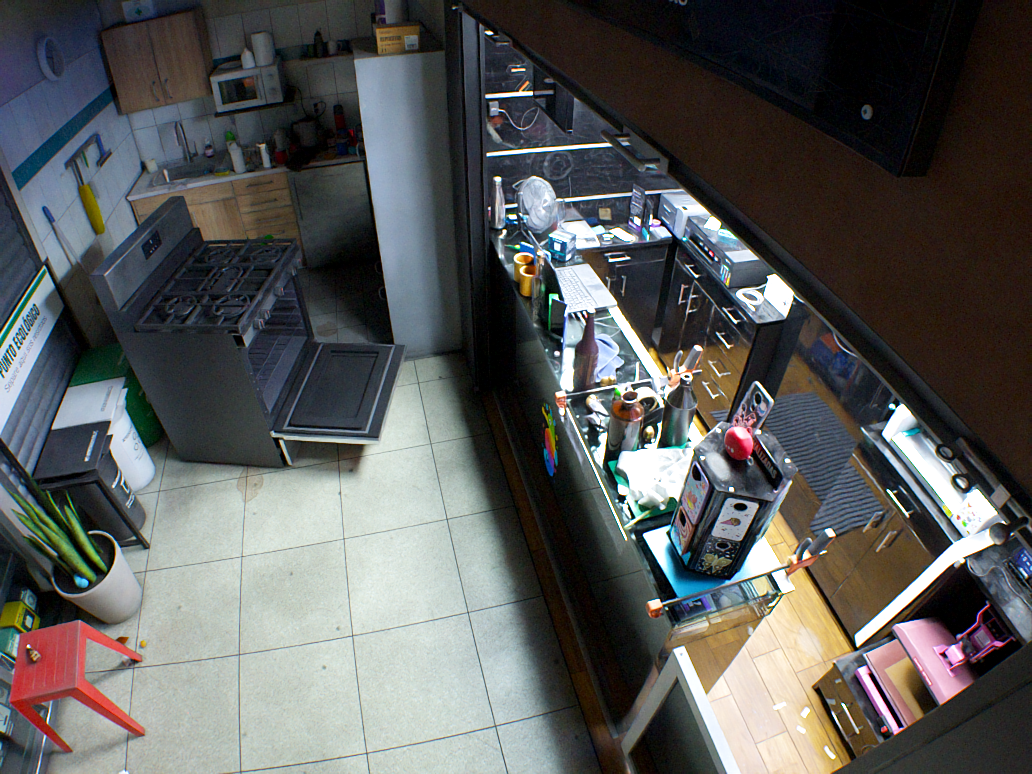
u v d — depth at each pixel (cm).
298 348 322.9
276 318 323.6
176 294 257.8
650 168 305.0
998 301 36.1
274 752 197.6
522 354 261.1
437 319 356.7
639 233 315.2
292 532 273.7
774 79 50.8
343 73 404.2
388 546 269.5
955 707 44.5
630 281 325.4
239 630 235.0
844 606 227.4
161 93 350.6
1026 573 152.0
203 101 387.3
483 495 292.0
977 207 36.3
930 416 45.5
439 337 366.0
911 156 38.6
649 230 305.4
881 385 197.8
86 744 190.0
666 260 345.9
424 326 357.6
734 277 268.4
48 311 252.9
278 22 367.1
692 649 158.1
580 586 227.5
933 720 47.2
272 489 292.6
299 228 420.1
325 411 296.1
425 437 320.6
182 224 280.0
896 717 177.0
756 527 129.5
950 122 36.7
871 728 175.5
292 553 265.0
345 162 399.5
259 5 355.8
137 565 255.1
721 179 69.1
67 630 183.4
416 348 366.9
